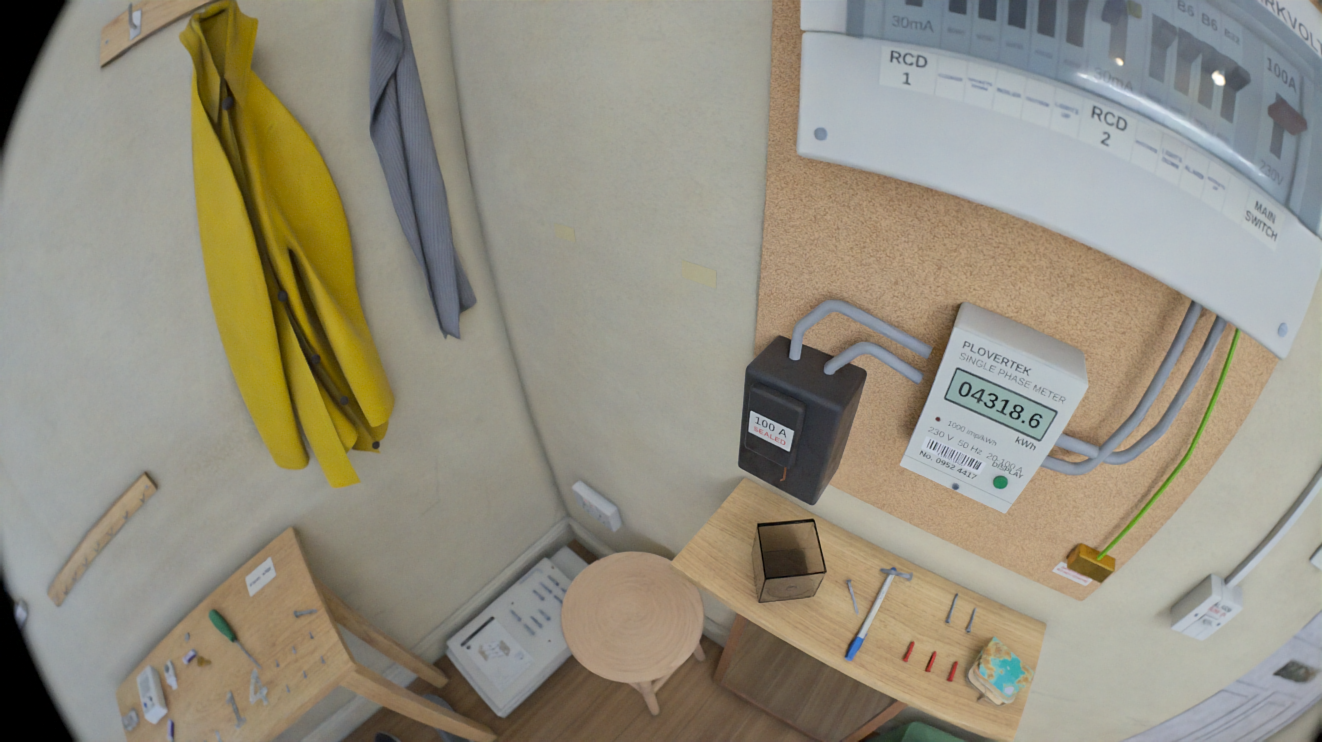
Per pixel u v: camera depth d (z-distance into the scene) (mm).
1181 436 242
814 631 498
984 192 224
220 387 472
